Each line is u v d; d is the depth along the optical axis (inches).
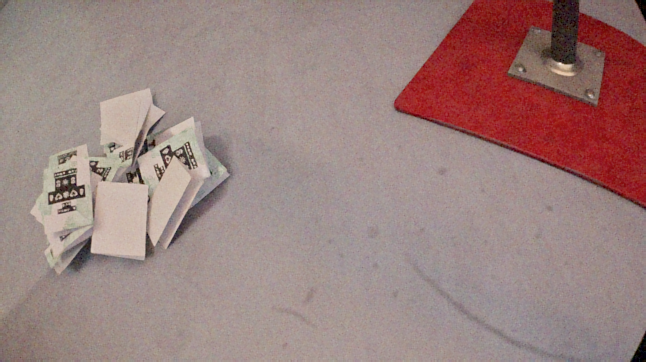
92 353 25.56
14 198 40.61
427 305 22.54
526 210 24.37
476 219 25.06
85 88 51.32
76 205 28.26
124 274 29.46
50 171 29.22
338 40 41.26
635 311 17.26
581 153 25.06
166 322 26.01
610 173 23.32
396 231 26.12
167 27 55.30
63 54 64.18
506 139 27.65
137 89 46.21
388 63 36.90
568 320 19.19
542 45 32.33
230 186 32.29
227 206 31.08
